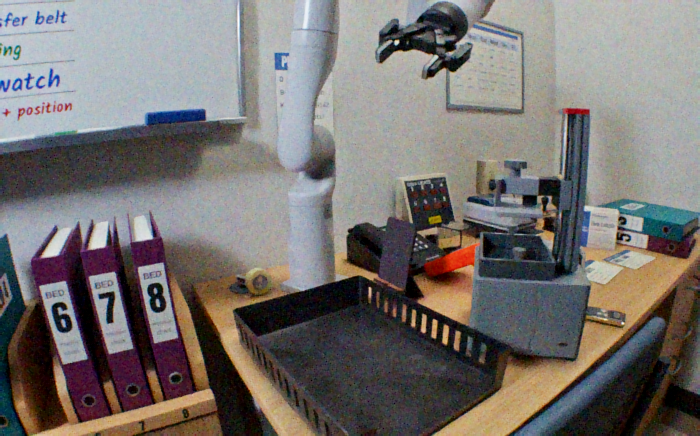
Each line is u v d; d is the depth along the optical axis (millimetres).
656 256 955
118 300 530
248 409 792
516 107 1432
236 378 831
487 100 1331
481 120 1335
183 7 738
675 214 1018
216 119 832
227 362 977
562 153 546
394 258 789
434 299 784
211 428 622
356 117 1054
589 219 1044
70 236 569
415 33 552
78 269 585
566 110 505
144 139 769
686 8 1047
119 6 665
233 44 819
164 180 811
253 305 631
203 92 807
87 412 521
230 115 853
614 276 838
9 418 448
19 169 631
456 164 1303
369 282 727
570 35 1461
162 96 759
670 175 1232
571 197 533
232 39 815
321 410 384
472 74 1266
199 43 777
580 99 1492
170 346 589
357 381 523
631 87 1296
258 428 748
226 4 788
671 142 1208
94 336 567
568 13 1441
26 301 663
